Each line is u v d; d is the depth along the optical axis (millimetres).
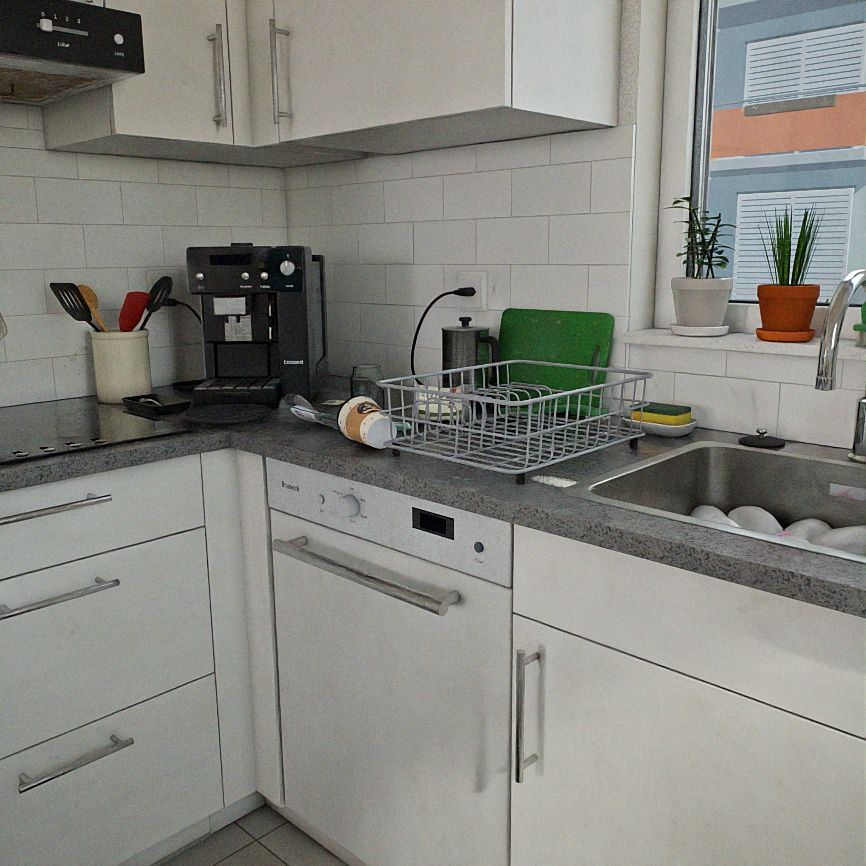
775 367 1472
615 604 1089
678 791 1066
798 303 1420
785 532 1180
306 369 1824
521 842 1276
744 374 1512
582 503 1122
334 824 1635
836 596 851
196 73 1754
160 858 1742
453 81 1449
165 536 1583
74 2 1429
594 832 1172
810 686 925
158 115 1707
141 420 1685
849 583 846
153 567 1568
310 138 1750
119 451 1449
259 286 1782
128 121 1665
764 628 952
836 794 923
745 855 1013
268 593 1662
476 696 1304
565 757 1188
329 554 1512
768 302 1444
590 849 1182
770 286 1434
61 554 1439
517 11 1372
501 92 1382
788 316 1430
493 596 1246
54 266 1924
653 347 1630
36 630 1426
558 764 1200
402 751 1453
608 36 1560
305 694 1636
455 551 1282
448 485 1216
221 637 1698
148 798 1627
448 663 1337
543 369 1774
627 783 1120
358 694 1516
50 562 1427
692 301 1535
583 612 1127
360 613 1476
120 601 1529
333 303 2276
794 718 944
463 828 1373
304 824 1824
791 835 968
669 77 1629
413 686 1406
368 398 1490
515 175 1794
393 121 1561
